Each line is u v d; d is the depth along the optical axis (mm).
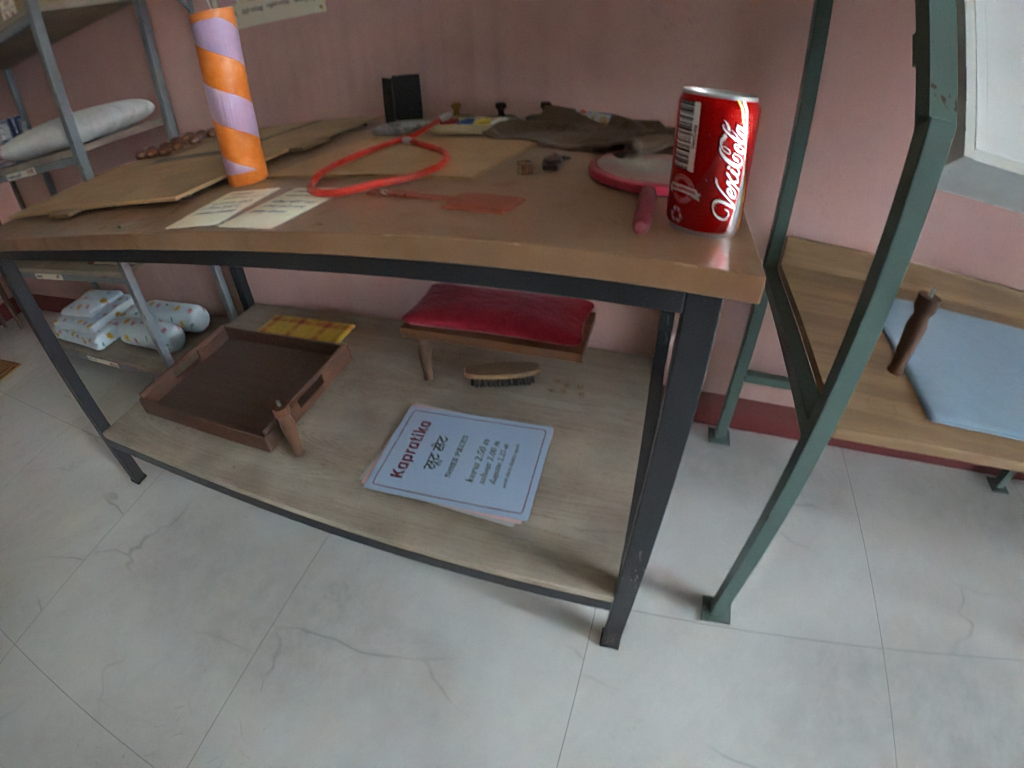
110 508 1058
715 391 1216
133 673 739
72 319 1483
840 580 897
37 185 1457
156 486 1125
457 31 839
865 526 997
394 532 808
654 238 376
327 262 461
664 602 898
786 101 755
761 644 811
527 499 857
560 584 730
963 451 486
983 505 1003
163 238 473
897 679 715
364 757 675
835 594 874
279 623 859
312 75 965
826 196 838
